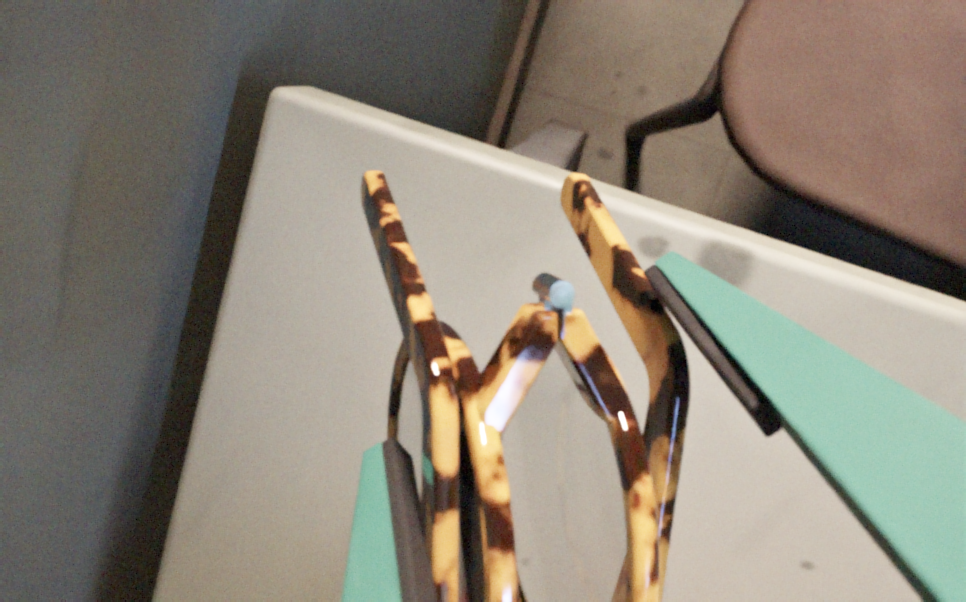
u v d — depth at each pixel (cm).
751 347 9.2
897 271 95.6
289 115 24.6
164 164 23.5
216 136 26.1
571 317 9.9
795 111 50.4
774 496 25.5
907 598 25.8
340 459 27.0
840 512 25.4
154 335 26.5
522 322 10.0
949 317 23.8
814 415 8.0
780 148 51.0
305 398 26.6
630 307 11.9
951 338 23.8
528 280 24.9
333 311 25.8
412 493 11.2
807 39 49.4
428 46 49.7
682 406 10.9
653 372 11.3
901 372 24.2
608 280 12.6
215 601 28.8
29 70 16.9
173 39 21.8
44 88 17.5
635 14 92.6
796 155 51.0
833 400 8.0
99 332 23.1
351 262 25.4
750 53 50.0
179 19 21.8
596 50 94.0
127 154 21.5
